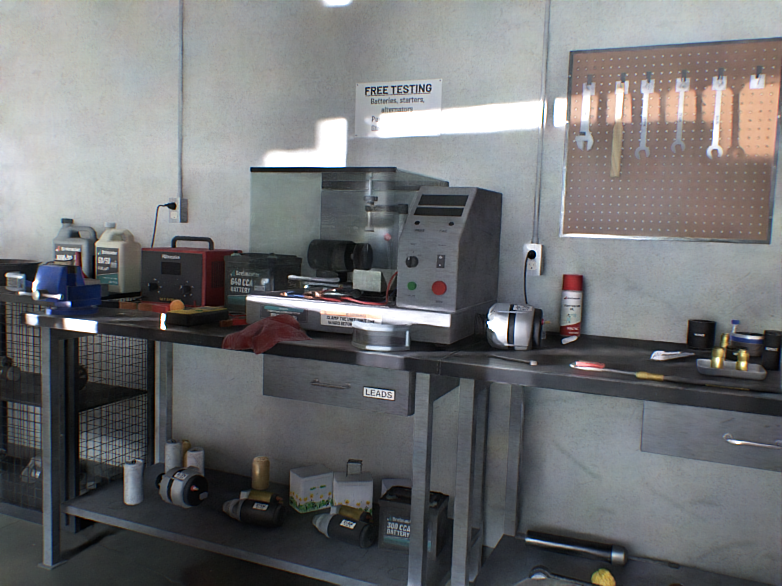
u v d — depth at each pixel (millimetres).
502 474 2480
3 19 3298
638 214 2216
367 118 2588
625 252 2263
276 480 2864
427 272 1996
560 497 2403
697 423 1572
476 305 2169
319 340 2010
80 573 2423
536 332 1910
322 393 1953
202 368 2975
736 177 2099
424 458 1861
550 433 2401
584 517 2375
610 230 2253
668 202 2179
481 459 2408
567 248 2336
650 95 2178
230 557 2577
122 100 3047
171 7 2909
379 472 2673
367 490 2486
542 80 2302
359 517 2308
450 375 1762
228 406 2934
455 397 2530
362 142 2606
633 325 2269
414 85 2506
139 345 3104
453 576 1851
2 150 3361
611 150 2235
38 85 3238
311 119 2685
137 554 2575
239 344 1973
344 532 2252
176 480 2491
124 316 2360
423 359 1789
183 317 2170
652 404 1607
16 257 3373
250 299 2194
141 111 3009
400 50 2522
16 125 3312
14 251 3376
